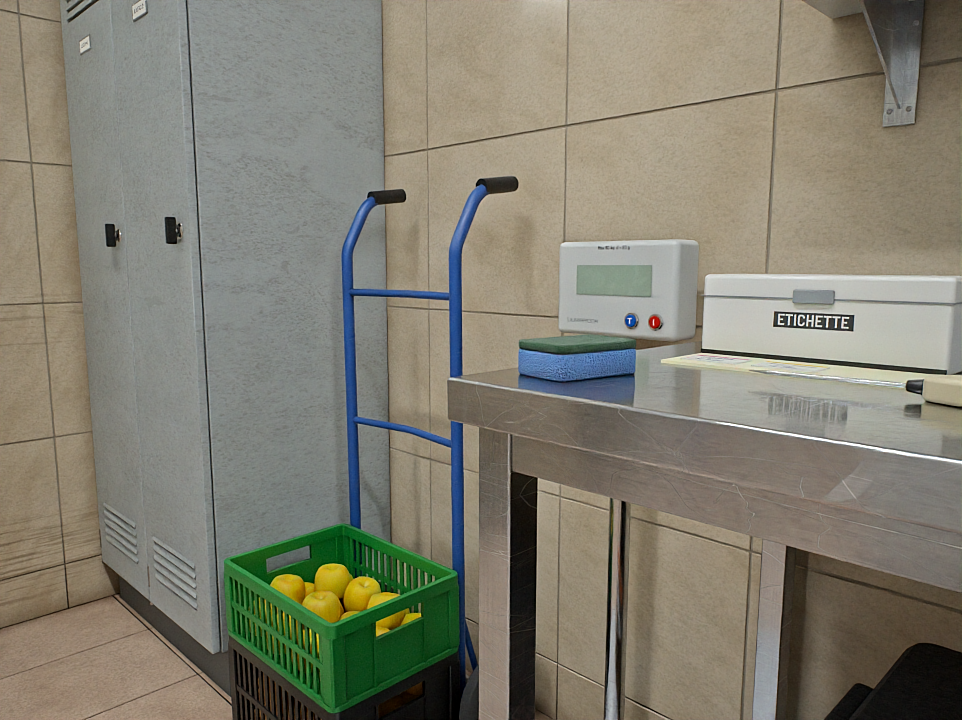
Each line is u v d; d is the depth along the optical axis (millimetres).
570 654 1526
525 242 1501
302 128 1632
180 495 1649
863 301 686
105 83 1726
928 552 410
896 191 1010
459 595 1437
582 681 1509
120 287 1789
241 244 1558
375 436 1865
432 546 1818
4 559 1960
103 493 2045
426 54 1659
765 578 1132
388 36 1745
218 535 1588
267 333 1622
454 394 646
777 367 685
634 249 1173
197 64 1454
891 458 397
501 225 1544
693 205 1228
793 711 1190
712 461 474
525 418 588
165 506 1721
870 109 1023
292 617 1304
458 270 1344
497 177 1401
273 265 1615
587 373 636
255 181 1566
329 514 1789
